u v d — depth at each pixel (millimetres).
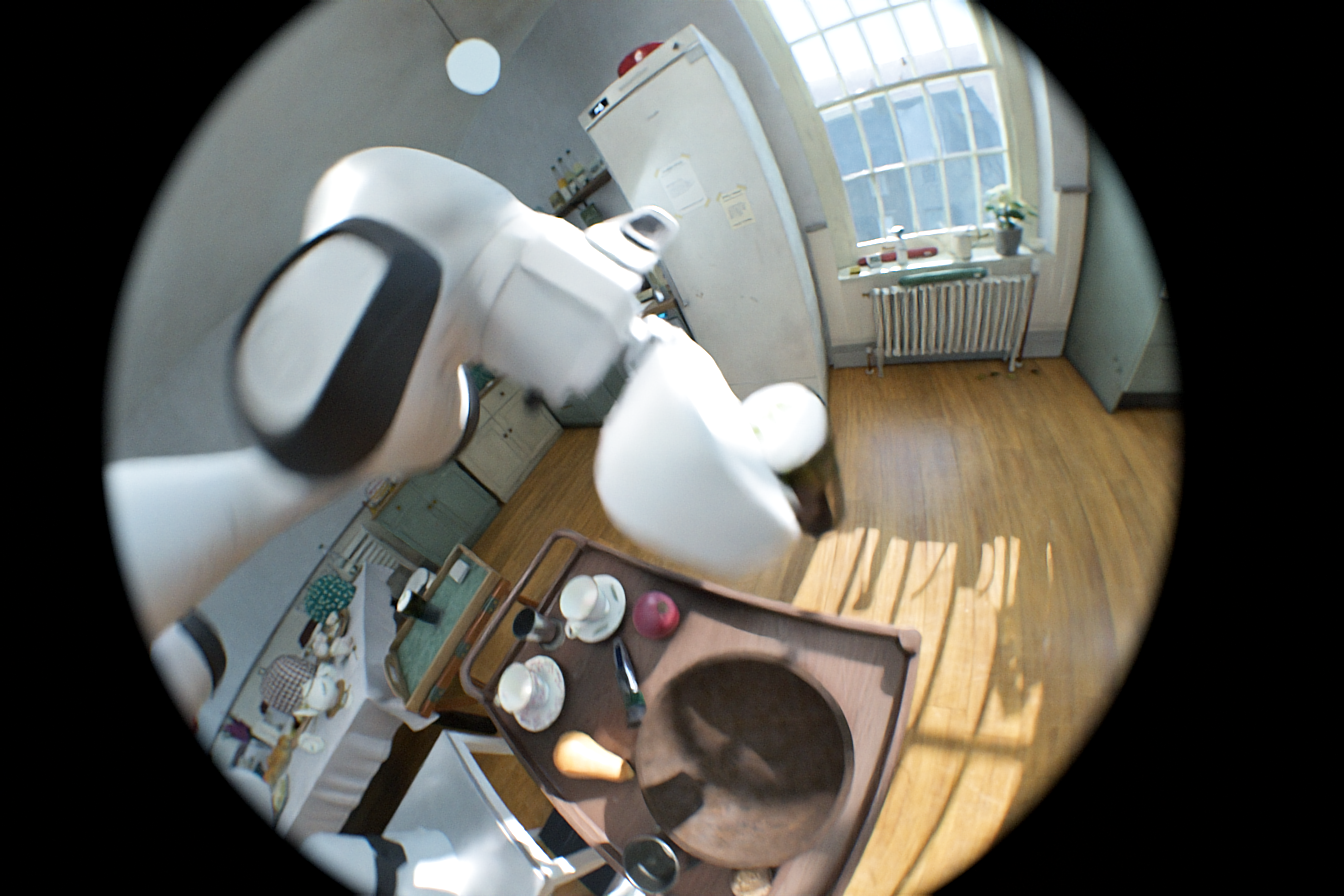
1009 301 761
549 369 120
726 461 85
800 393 182
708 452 83
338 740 373
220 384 906
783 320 1145
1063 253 456
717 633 377
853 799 134
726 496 87
